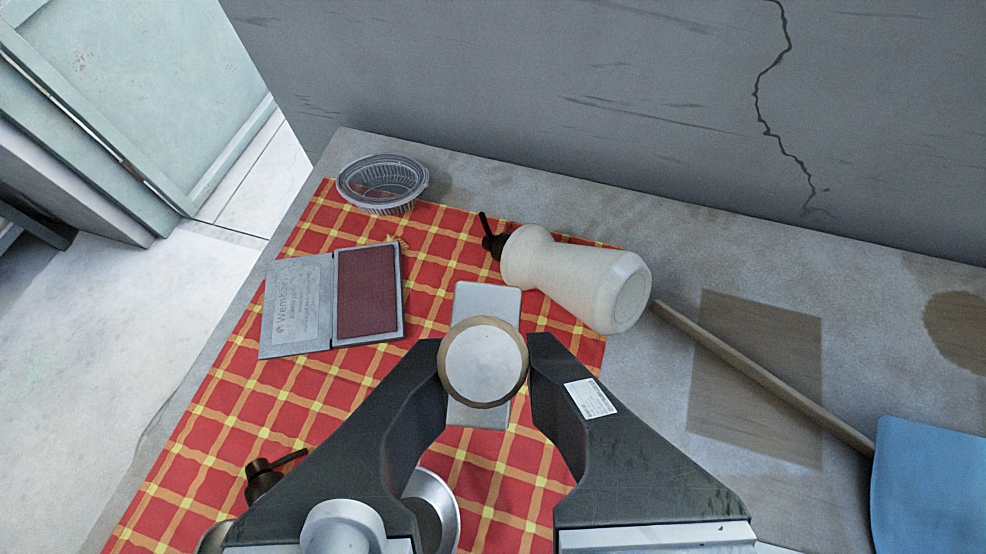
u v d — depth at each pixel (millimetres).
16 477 1222
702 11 359
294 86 584
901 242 502
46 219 1589
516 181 538
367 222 518
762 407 413
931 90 358
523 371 148
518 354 145
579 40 411
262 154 1710
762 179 485
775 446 398
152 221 1483
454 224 513
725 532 96
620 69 424
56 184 1225
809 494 381
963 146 389
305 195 539
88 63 1178
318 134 659
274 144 1731
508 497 386
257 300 478
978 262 493
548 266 402
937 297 455
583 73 439
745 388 421
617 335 449
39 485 1211
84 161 1242
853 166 438
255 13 499
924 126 384
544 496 386
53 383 1336
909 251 510
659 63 407
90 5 1146
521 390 427
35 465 1234
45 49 1086
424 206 525
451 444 407
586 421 126
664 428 408
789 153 447
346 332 443
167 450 413
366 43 488
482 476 395
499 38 434
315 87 573
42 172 1185
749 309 456
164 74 1375
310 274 484
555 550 102
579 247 399
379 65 509
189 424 423
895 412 407
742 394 419
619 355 439
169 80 1395
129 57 1268
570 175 571
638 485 107
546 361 153
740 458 395
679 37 382
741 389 421
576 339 447
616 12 380
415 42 468
